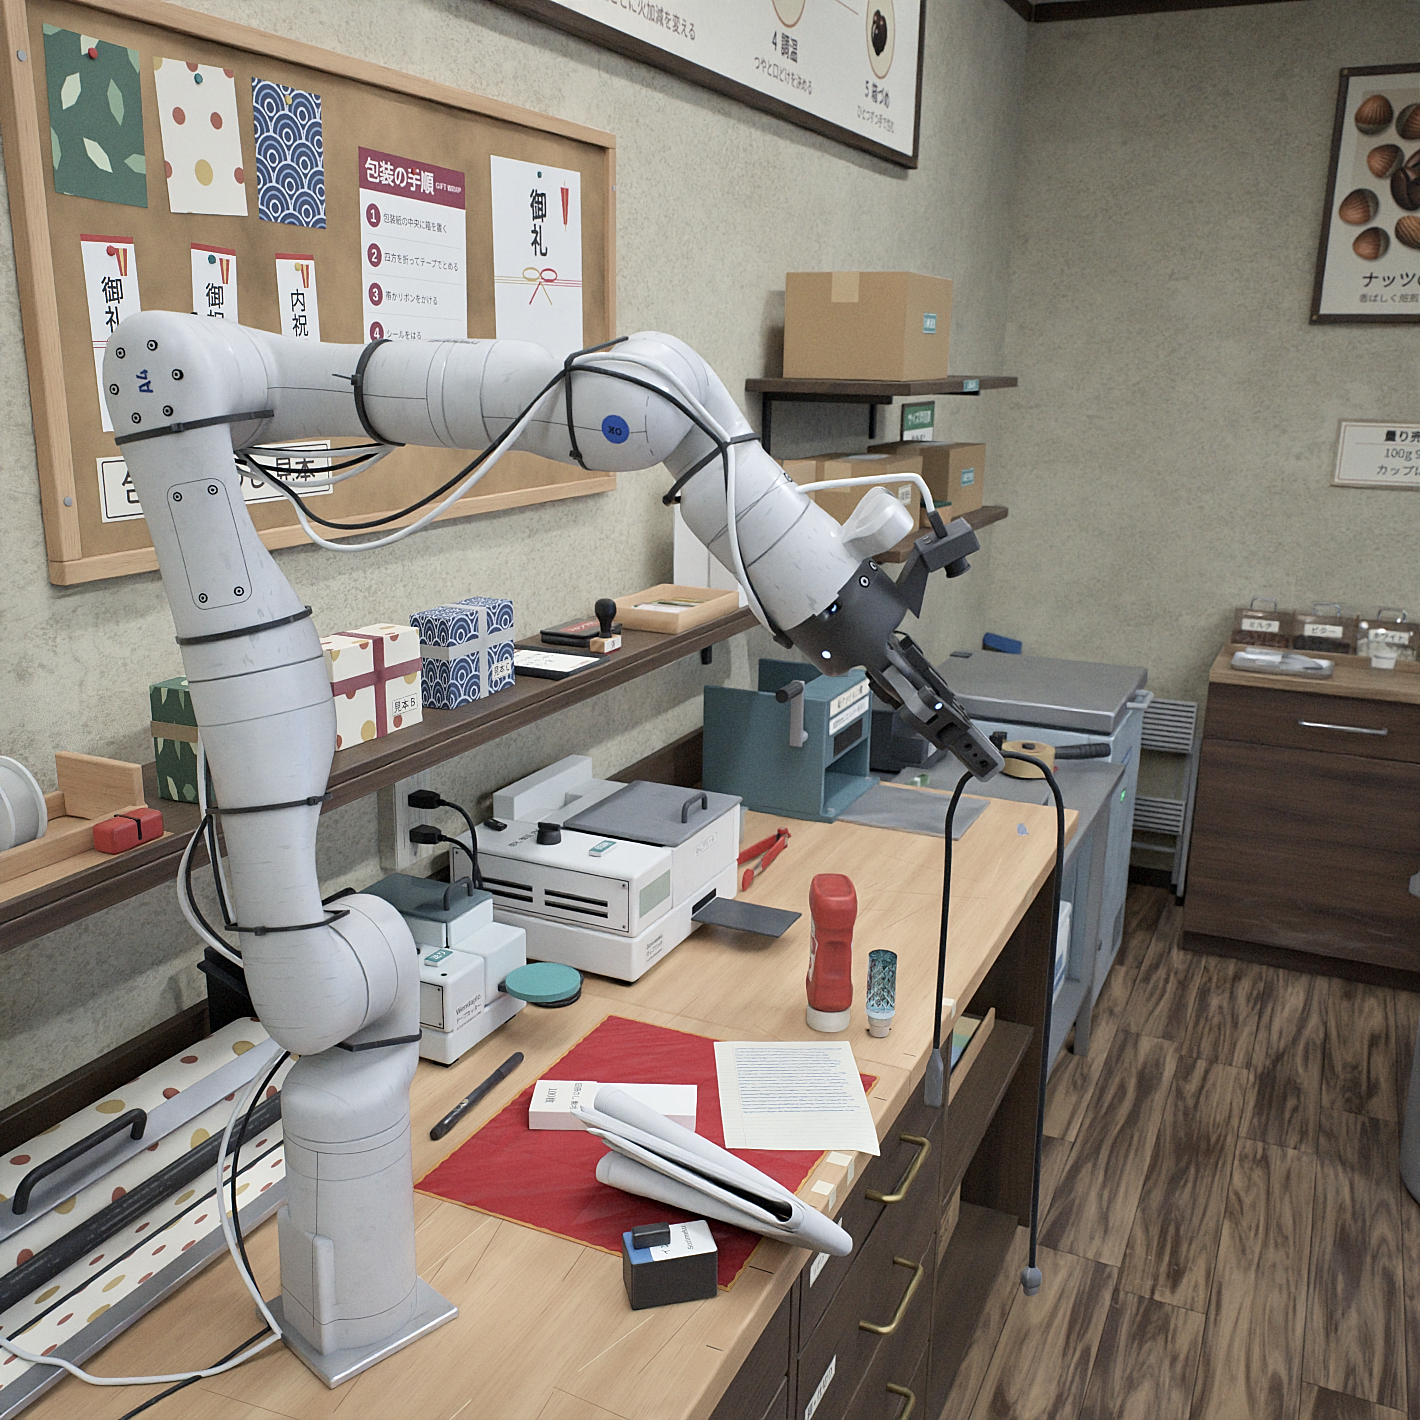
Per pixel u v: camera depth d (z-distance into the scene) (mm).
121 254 1184
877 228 2948
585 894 1625
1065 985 3173
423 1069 1444
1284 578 3898
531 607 1873
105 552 1207
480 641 1529
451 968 1438
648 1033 1525
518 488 1786
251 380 924
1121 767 3052
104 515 1200
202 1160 1152
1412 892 2745
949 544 876
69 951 1239
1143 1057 3222
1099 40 3795
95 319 1168
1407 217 3571
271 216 1336
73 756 1105
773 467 869
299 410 950
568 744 2010
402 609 1616
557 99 1782
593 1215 1205
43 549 1163
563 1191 1239
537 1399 998
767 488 858
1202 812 3644
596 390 822
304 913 938
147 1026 1334
